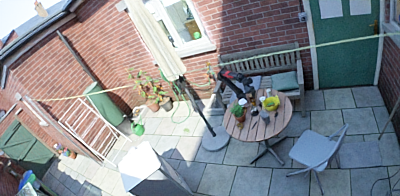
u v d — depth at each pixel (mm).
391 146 1499
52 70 2751
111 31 3154
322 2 1773
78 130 3163
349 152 1742
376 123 1787
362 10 1610
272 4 2019
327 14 1846
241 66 2767
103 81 3724
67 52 3004
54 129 3405
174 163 2780
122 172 1786
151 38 1751
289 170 1970
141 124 3775
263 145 2335
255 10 2152
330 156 1163
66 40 2972
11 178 3079
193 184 2373
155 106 3982
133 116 4184
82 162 3872
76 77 3182
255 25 2300
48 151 4407
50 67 2715
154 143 3318
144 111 4163
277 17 2116
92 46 3487
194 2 2329
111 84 3900
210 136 2777
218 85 2671
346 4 1647
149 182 1675
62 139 3813
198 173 2475
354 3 1604
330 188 1597
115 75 4000
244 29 2396
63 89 2942
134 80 3998
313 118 2315
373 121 1825
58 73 2856
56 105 2810
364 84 2234
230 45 2651
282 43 2345
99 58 3642
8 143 3379
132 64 3638
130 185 1611
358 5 1595
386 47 1636
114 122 3554
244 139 1688
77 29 3163
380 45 1748
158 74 3605
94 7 2839
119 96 4074
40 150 4192
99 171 3365
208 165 2510
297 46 2224
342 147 1828
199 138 2959
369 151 1615
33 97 2437
